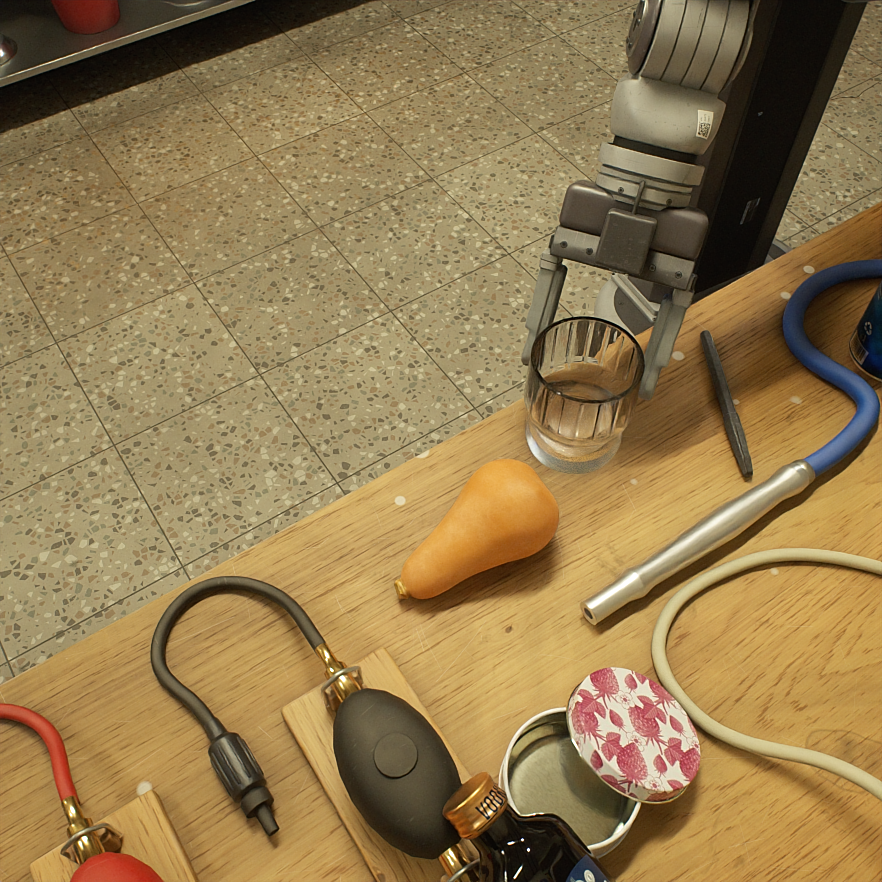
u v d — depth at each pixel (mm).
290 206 2037
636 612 609
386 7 2502
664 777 512
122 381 1751
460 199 2047
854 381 701
